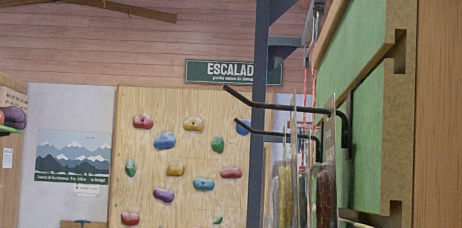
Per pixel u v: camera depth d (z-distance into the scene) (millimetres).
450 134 443
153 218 6055
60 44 6297
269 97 6126
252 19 6281
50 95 6258
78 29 6306
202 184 6034
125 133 6124
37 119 6242
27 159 6212
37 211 6170
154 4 6312
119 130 6128
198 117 6123
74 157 6202
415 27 449
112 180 6087
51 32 6309
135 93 6153
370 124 493
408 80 447
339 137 683
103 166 6190
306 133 887
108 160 6193
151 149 6107
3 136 5210
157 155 6102
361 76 576
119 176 6092
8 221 5938
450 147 442
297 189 559
